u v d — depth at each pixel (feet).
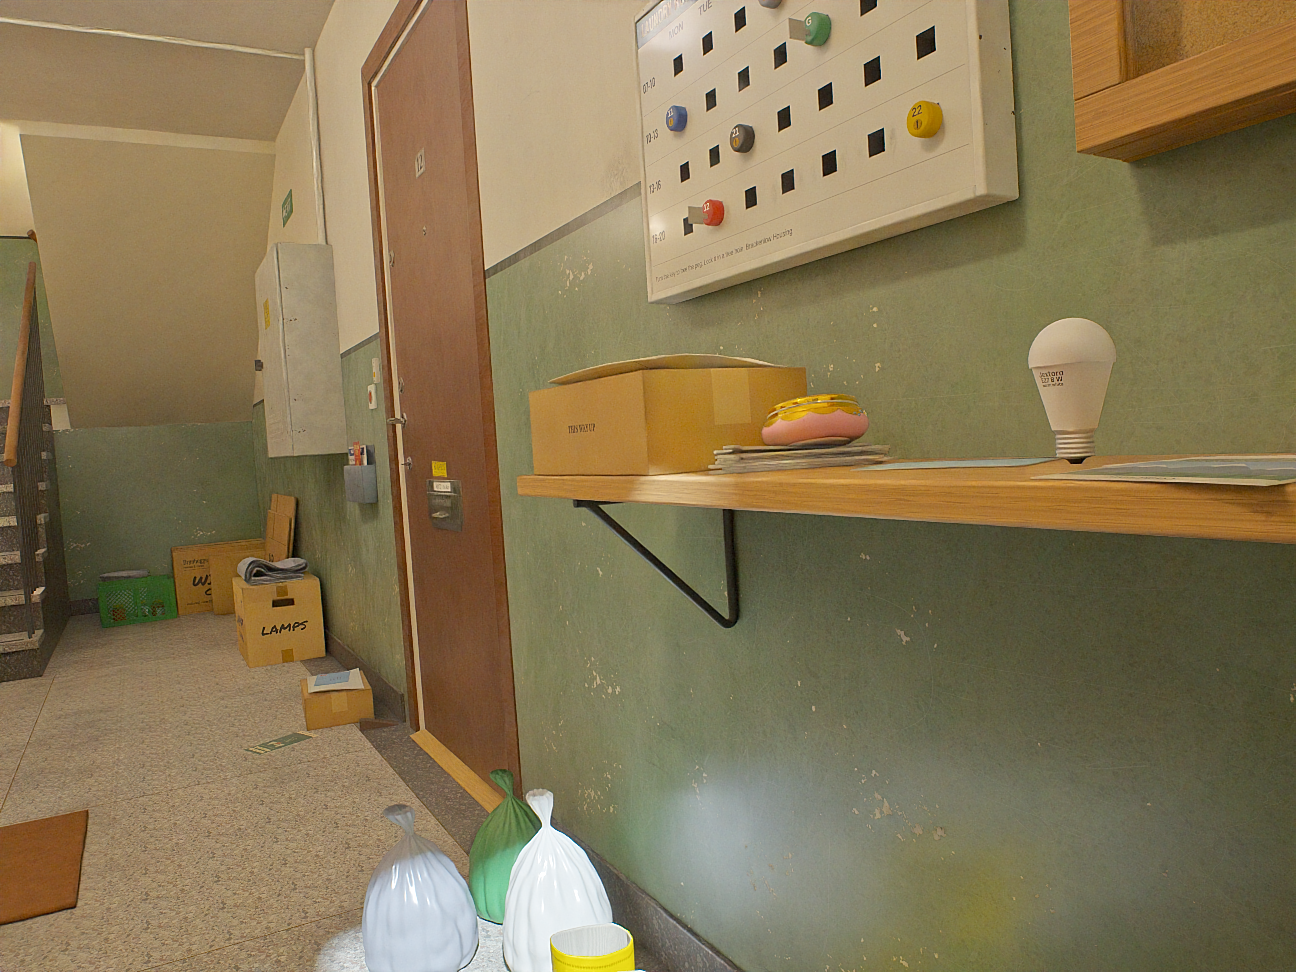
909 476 2.127
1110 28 2.178
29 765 9.174
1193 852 2.395
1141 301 2.406
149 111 13.061
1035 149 2.646
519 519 6.495
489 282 6.639
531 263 5.941
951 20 2.692
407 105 8.305
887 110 2.947
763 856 4.167
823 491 2.255
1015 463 2.292
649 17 4.166
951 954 3.191
